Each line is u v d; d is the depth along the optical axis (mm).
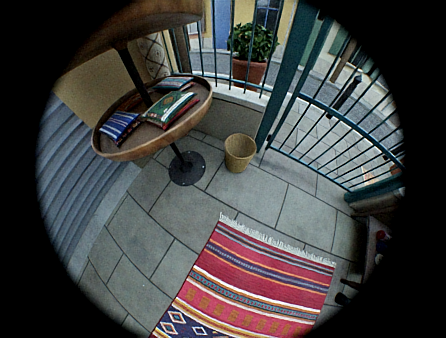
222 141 1004
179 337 283
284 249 576
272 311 375
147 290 441
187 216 704
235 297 446
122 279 449
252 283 486
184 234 647
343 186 633
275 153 938
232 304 422
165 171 867
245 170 863
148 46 342
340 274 414
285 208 712
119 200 739
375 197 426
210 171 863
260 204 736
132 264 517
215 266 548
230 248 602
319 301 349
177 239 629
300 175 831
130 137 284
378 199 399
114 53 295
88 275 395
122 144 272
